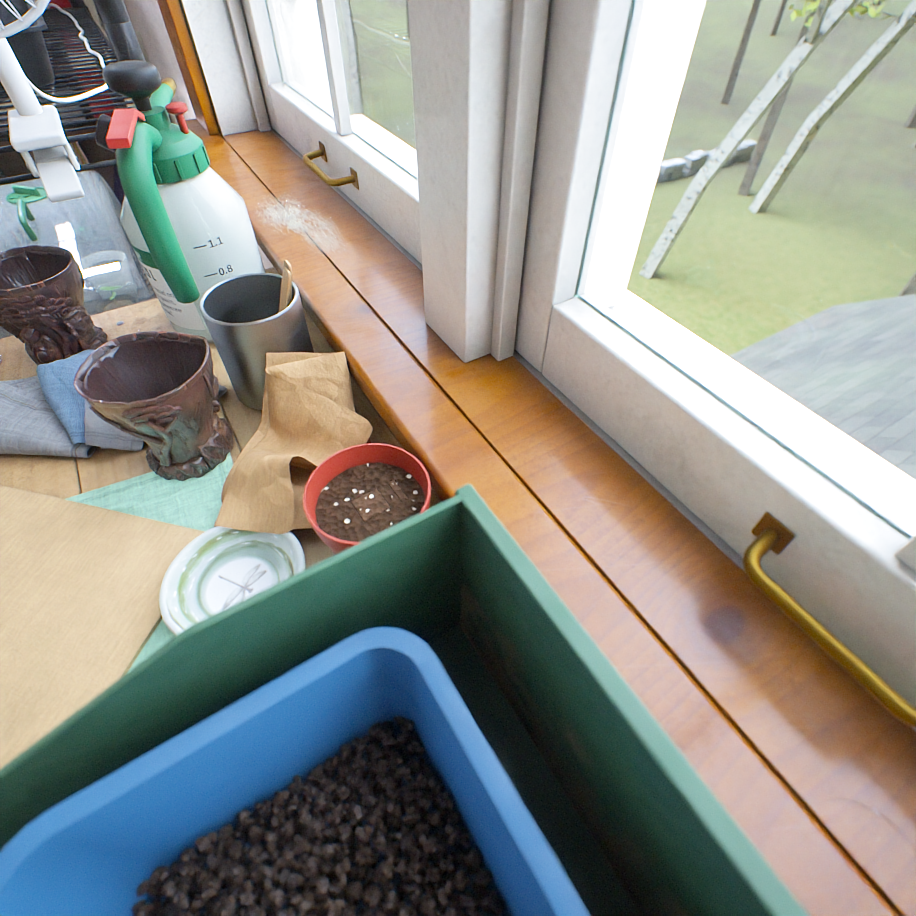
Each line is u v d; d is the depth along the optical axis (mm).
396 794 274
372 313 478
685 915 205
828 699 257
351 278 518
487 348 432
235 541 385
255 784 256
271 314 507
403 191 503
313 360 432
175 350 428
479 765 208
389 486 362
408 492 358
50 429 456
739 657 270
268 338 439
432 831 276
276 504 379
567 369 384
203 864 248
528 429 380
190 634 202
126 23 493
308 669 232
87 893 215
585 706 210
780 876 211
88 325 524
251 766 244
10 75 499
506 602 247
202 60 723
